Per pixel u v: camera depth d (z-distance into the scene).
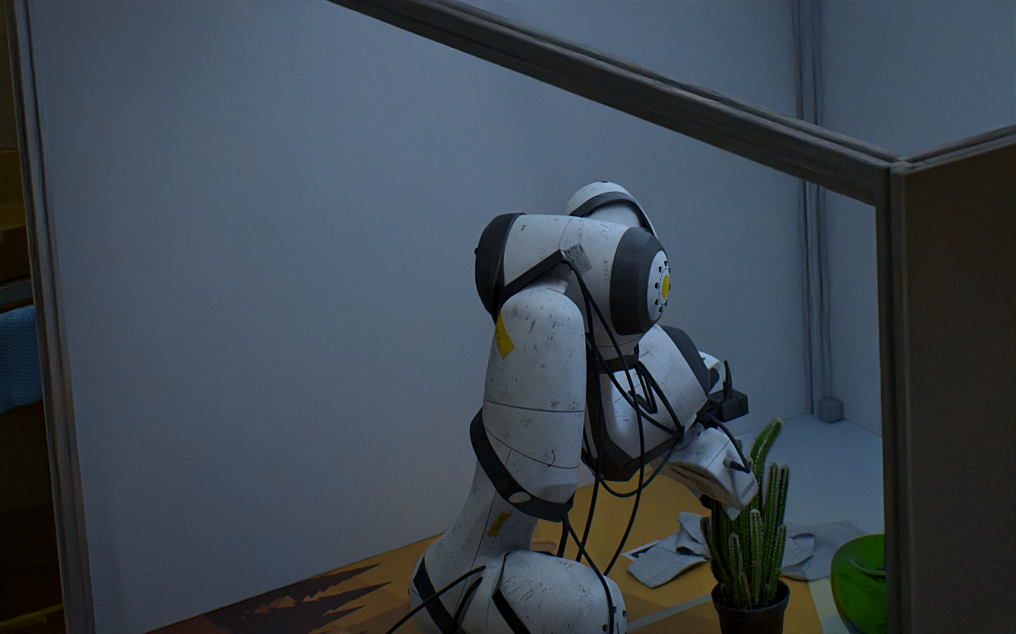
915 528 2.086
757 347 4.342
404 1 2.649
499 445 2.942
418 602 3.000
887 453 2.098
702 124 2.252
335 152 3.889
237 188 3.817
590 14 4.077
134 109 3.716
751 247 4.304
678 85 2.297
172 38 3.729
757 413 4.364
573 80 2.406
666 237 4.215
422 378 4.025
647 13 4.131
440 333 4.029
